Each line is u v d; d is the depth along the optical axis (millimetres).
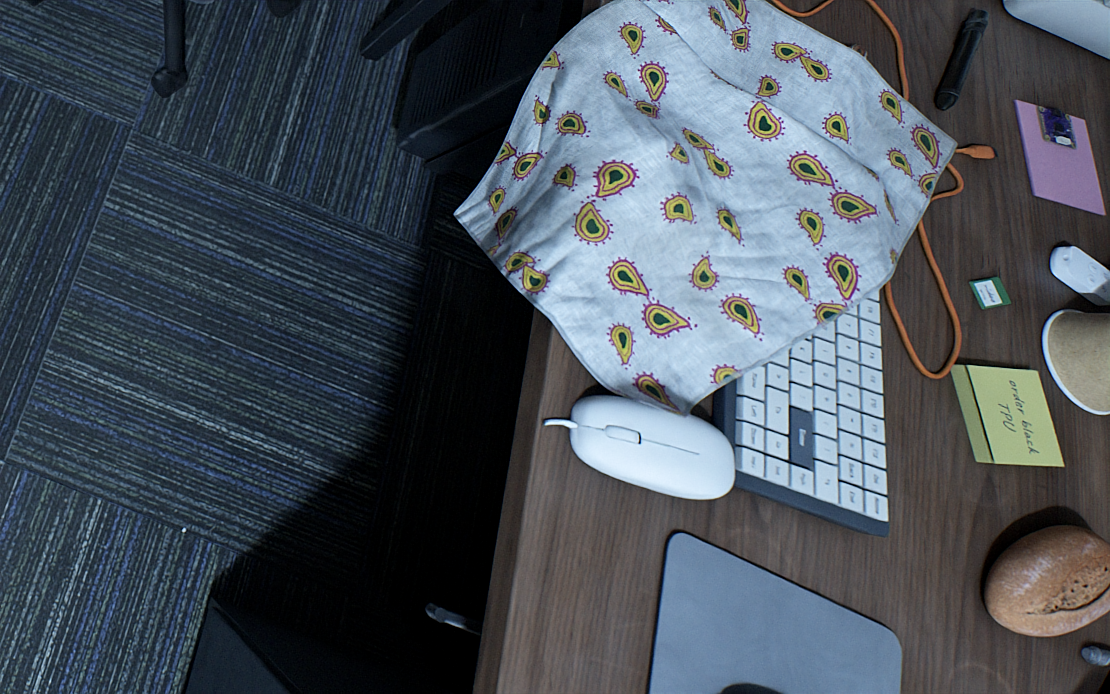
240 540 1188
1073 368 627
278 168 1393
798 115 681
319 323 1315
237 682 920
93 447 1198
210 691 982
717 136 647
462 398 1312
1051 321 651
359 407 1280
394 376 1306
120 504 1178
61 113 1363
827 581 555
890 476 588
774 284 600
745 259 604
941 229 668
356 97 1463
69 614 1121
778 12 716
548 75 694
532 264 620
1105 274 665
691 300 602
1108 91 751
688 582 536
